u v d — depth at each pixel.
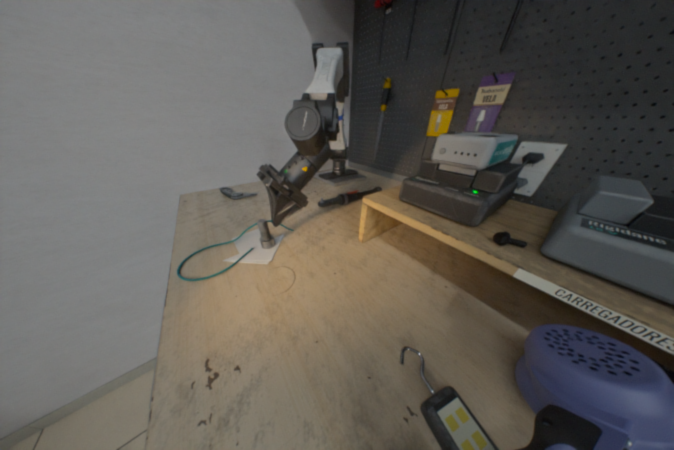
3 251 0.466
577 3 0.334
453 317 0.245
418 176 0.298
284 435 0.152
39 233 0.488
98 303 0.637
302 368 0.193
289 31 0.613
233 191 0.625
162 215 0.633
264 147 0.733
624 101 0.328
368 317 0.244
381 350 0.209
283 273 0.313
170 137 0.556
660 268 0.133
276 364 0.196
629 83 0.319
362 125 0.855
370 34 0.677
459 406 0.150
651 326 0.126
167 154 0.569
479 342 0.218
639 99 0.317
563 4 0.346
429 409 0.150
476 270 0.323
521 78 0.417
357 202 0.586
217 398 0.172
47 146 0.436
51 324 0.587
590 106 0.357
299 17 0.612
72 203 0.499
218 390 0.177
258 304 0.260
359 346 0.213
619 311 0.135
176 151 0.579
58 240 0.514
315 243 0.389
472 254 0.208
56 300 0.568
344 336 0.222
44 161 0.442
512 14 0.398
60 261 0.535
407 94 0.638
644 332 0.128
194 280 0.294
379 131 0.749
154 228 0.636
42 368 0.625
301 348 0.210
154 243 0.656
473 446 0.132
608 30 0.319
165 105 0.520
